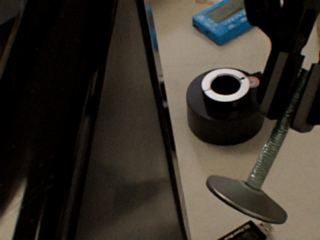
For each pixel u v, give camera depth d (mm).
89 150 176
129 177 236
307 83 369
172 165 340
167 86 762
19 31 194
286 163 675
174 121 725
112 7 212
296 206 639
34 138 160
